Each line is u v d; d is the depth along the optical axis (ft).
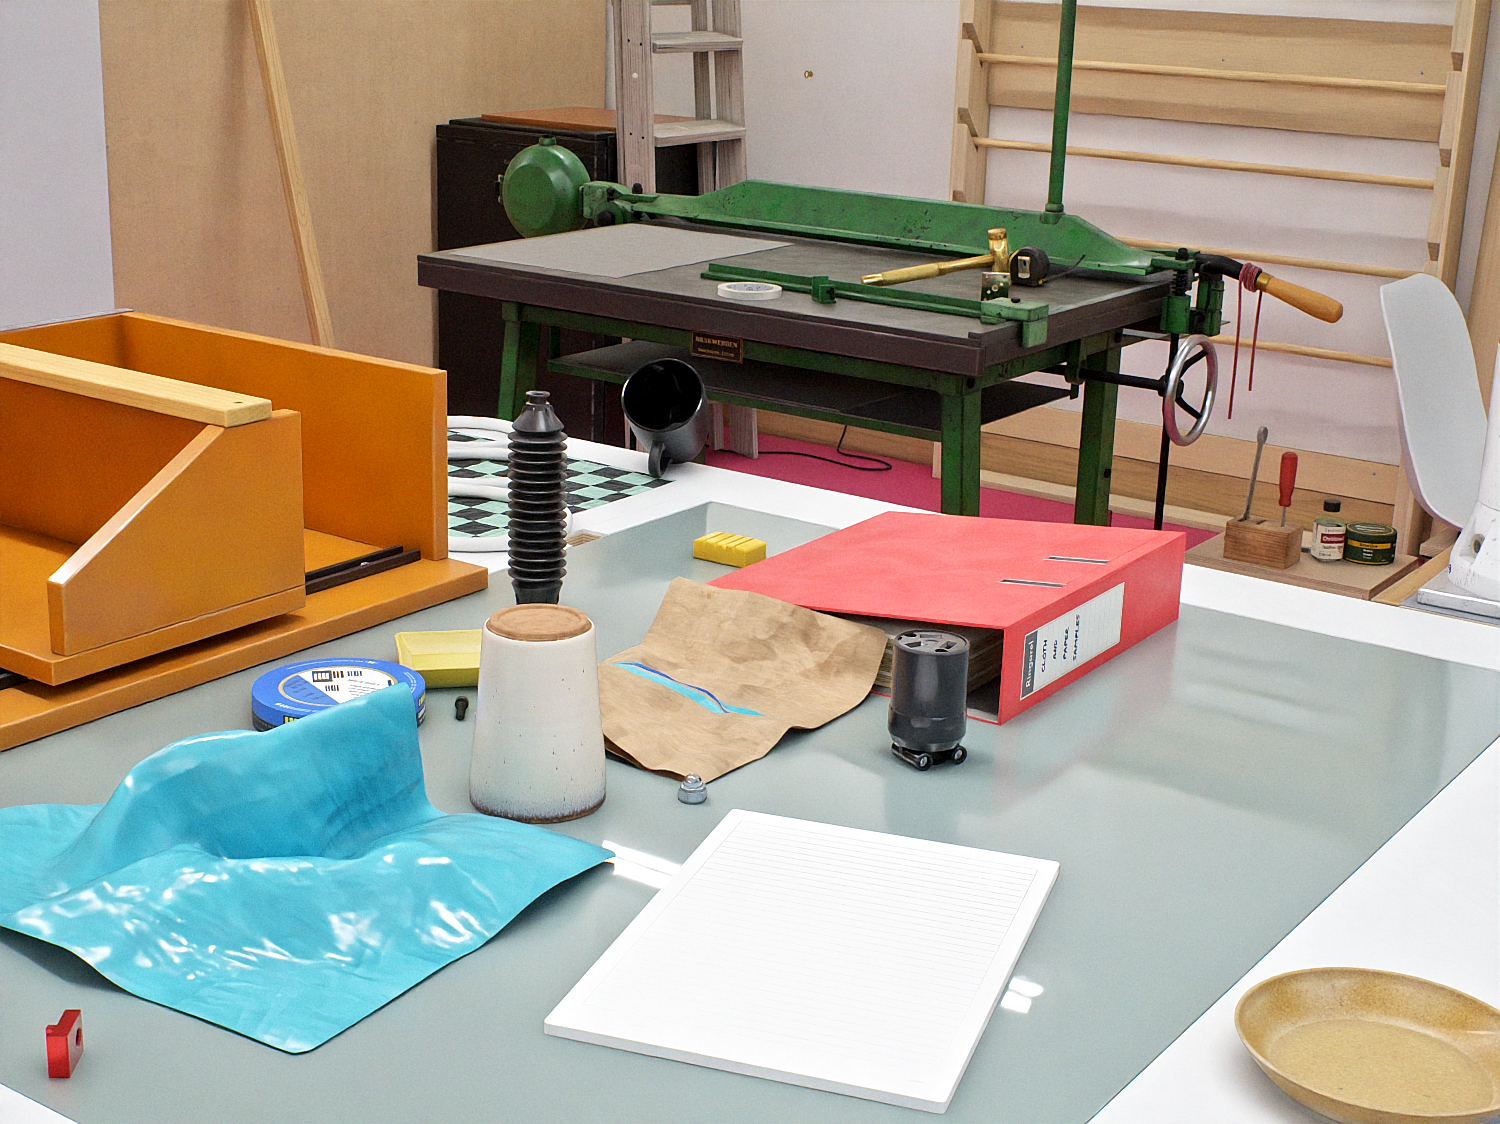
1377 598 6.104
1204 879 4.258
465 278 12.736
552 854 4.110
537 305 13.040
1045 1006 3.735
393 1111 3.344
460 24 18.701
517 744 4.377
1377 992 3.708
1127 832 4.469
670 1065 3.504
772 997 3.691
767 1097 3.418
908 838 4.352
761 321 11.561
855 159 19.115
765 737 4.846
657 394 7.304
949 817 4.515
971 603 5.201
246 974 3.729
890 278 12.153
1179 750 4.927
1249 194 17.076
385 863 3.895
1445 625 5.883
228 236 17.017
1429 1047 3.606
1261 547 13.016
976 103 18.018
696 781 4.533
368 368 5.943
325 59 17.498
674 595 5.487
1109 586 5.429
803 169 19.456
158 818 4.099
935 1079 3.445
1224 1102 3.442
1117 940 3.989
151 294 16.501
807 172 19.438
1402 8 16.072
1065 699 5.230
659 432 7.035
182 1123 3.292
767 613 5.272
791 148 19.481
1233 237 17.232
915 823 4.479
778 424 20.166
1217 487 17.723
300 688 4.913
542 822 4.413
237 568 5.206
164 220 16.467
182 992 3.667
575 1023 3.583
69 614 4.816
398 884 3.886
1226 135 17.080
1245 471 17.545
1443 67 15.932
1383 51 16.161
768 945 3.878
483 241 18.555
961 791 4.653
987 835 4.432
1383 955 3.958
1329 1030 3.651
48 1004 3.633
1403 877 4.290
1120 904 4.137
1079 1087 3.477
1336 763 4.879
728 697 5.137
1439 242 15.901
